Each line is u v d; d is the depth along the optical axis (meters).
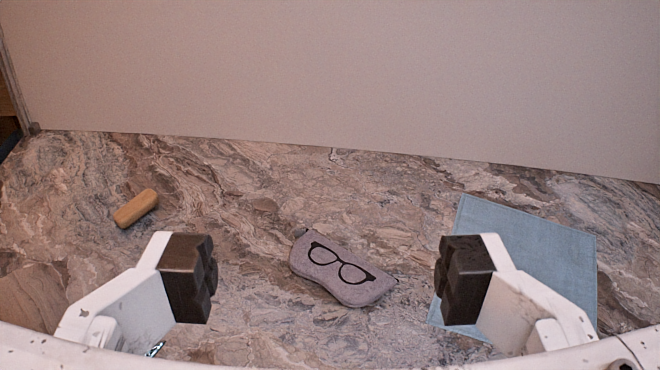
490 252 0.094
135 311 0.084
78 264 0.646
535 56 0.672
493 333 0.090
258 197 0.774
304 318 0.592
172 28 0.734
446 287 0.099
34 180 0.807
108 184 0.798
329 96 0.800
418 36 0.690
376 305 0.608
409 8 0.658
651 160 0.761
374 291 0.597
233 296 0.618
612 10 0.568
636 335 0.056
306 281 0.640
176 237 0.099
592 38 0.617
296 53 0.746
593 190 0.787
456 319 0.095
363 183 0.803
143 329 0.087
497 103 0.753
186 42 0.753
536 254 0.668
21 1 0.693
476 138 0.815
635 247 0.663
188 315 0.096
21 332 0.057
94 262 0.652
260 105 0.834
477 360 0.533
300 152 0.871
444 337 0.565
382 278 0.622
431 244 0.693
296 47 0.738
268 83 0.797
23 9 0.707
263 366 0.535
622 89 0.668
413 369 0.058
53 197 0.768
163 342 0.525
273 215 0.742
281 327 0.581
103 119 0.911
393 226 0.723
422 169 0.833
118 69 0.810
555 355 0.056
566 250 0.670
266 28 0.718
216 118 0.870
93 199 0.766
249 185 0.798
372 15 0.677
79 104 0.887
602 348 0.055
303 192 0.784
